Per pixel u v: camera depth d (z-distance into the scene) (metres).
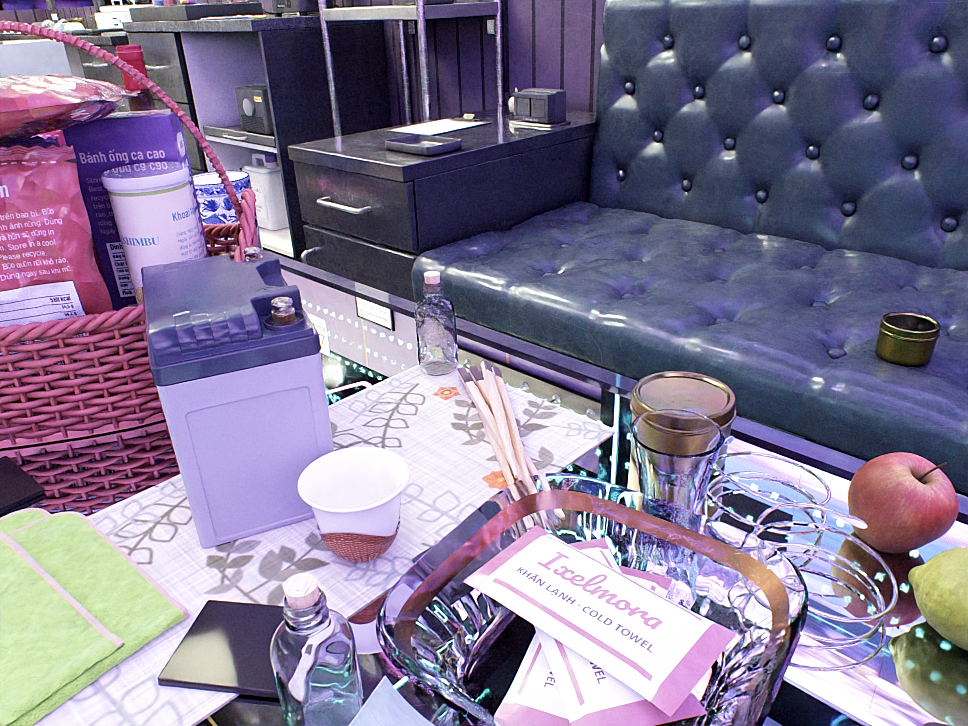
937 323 1.072
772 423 1.145
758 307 1.316
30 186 0.594
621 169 1.983
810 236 1.662
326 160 1.753
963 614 0.387
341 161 1.713
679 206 1.876
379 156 1.675
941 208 1.480
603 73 1.918
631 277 1.475
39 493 0.575
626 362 1.305
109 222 0.707
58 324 0.596
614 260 1.572
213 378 0.462
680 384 0.585
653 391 0.577
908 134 1.479
